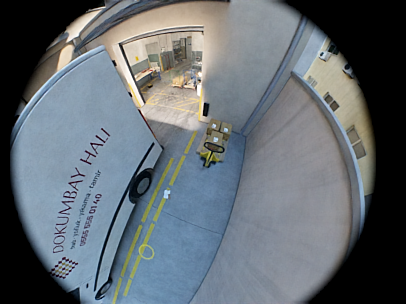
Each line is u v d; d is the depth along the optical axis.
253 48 0.892
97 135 0.707
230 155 2.647
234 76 1.514
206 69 1.587
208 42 1.064
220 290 0.756
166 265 1.500
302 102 0.751
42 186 0.238
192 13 0.598
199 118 3.065
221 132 2.456
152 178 2.361
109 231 1.093
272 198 1.002
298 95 0.817
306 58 0.507
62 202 0.419
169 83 4.446
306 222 0.430
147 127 1.444
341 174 0.250
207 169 2.476
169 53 4.777
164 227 1.892
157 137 2.883
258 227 0.999
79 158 0.577
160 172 2.430
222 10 0.464
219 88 1.897
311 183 0.527
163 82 4.537
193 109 3.431
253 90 1.598
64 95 0.281
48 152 0.284
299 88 0.778
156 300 0.967
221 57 1.261
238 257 0.995
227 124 2.553
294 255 0.358
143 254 1.577
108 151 0.900
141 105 3.520
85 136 0.587
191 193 2.228
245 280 0.598
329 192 0.323
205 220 1.974
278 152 1.175
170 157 2.606
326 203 0.320
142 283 1.197
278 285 0.267
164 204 2.110
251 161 2.044
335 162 0.319
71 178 0.519
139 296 0.961
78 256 0.451
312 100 0.575
